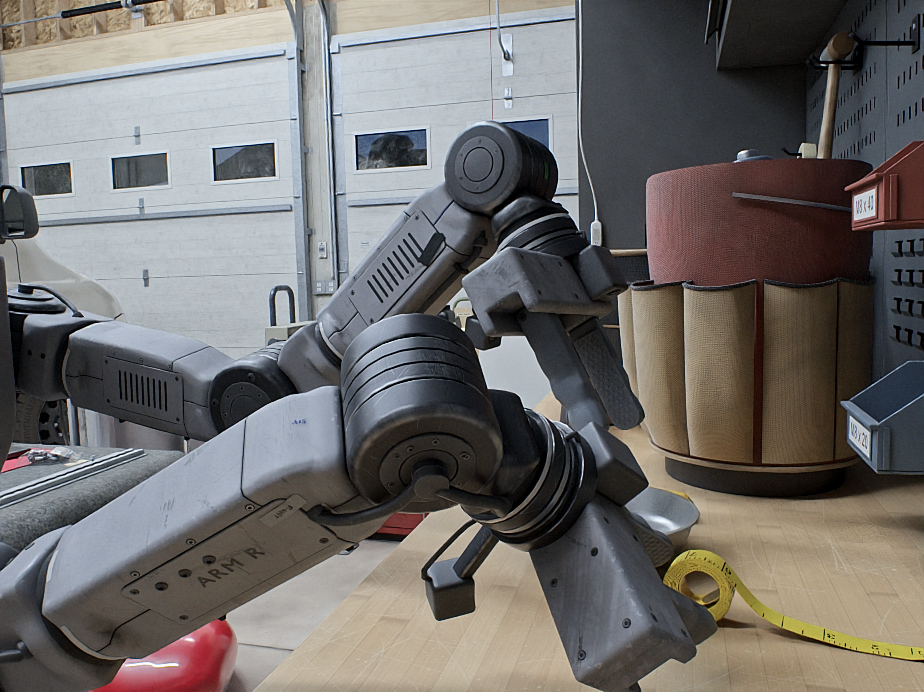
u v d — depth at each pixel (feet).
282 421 1.131
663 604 1.119
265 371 2.162
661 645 1.045
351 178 18.999
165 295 20.918
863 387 2.475
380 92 18.550
